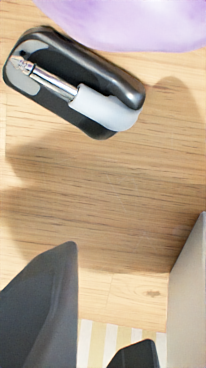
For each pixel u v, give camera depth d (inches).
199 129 11.65
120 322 16.32
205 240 12.47
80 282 15.25
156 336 16.36
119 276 14.94
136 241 14.00
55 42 10.20
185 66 10.71
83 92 10.27
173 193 12.86
